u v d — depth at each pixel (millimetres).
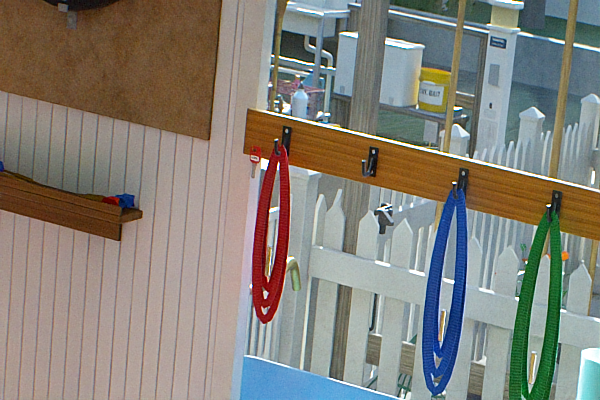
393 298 5646
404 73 12000
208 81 3456
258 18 3412
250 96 3443
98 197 3574
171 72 3481
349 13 12528
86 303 3645
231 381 3553
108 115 3546
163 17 3469
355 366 5729
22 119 3632
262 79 3446
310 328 5828
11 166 3659
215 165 3492
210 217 3513
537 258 3238
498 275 5511
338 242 5683
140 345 3614
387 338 5675
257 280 3442
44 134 3619
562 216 3242
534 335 5459
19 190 3550
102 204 3486
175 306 3572
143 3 3480
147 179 3550
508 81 12130
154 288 3583
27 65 3595
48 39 3568
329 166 3389
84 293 3643
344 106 12613
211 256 3526
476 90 12251
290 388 4178
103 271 3619
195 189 3516
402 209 6561
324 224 5790
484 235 7549
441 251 3301
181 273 3555
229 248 3509
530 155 8047
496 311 5490
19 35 3591
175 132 3499
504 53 12015
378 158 3351
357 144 3362
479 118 12150
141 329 3608
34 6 3568
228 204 3495
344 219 5668
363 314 5691
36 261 3672
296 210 5597
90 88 3551
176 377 3596
